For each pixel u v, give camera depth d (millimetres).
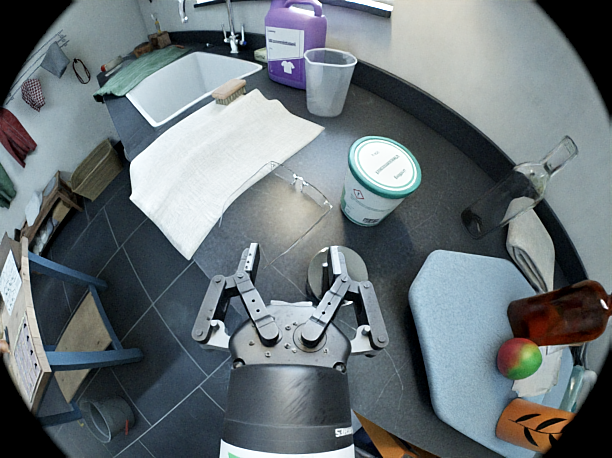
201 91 862
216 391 909
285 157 372
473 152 389
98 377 792
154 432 709
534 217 293
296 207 332
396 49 348
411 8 233
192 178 336
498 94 250
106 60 832
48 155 841
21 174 603
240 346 116
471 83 284
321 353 117
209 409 854
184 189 328
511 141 295
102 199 1384
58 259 1112
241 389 81
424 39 281
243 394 79
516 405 130
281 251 303
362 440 753
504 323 209
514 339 166
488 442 123
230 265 292
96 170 1220
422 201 347
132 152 387
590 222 169
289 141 388
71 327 737
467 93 310
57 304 943
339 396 84
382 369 239
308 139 393
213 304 138
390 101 469
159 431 722
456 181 374
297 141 389
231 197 335
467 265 247
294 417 67
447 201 351
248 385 82
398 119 443
